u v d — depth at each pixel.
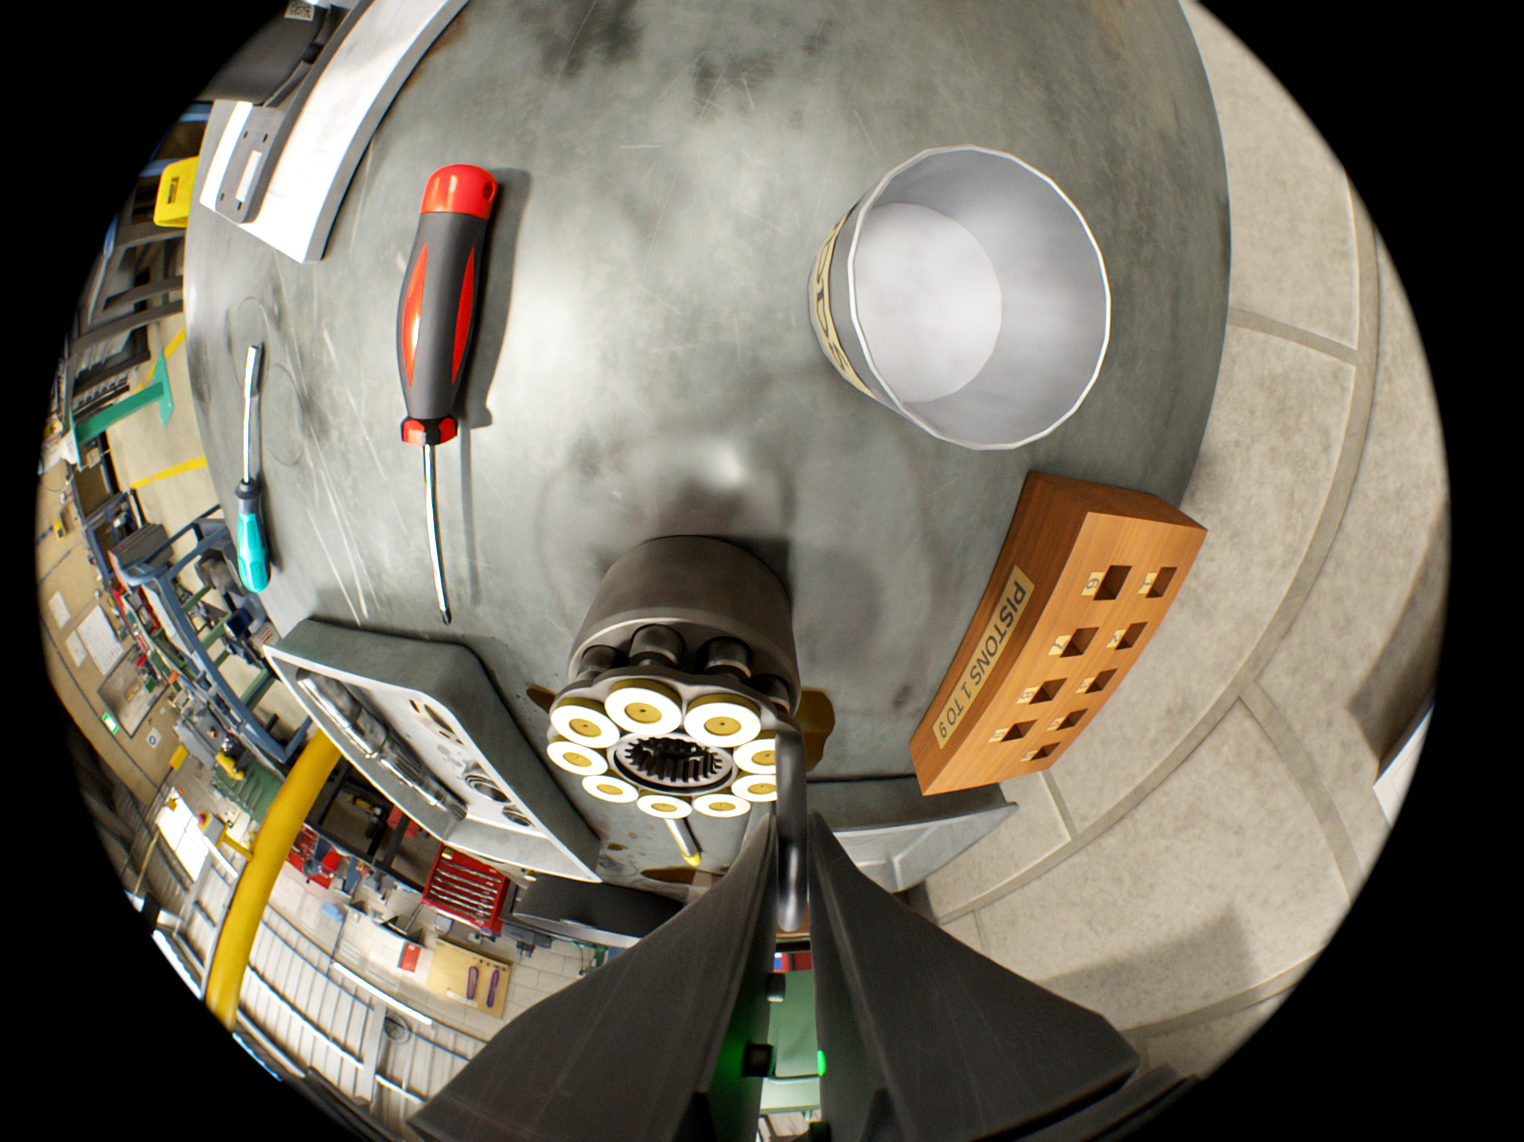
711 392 0.145
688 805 0.142
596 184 0.103
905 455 0.156
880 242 0.113
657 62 0.076
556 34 0.062
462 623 0.205
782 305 0.128
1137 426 0.142
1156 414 0.138
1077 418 0.144
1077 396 0.085
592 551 0.179
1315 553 0.066
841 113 0.089
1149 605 0.146
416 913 1.819
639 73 0.079
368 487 0.159
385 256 0.104
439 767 0.308
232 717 0.712
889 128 0.091
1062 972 0.147
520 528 0.173
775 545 0.178
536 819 0.242
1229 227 0.069
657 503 0.168
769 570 0.181
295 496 0.159
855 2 0.057
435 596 0.195
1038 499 0.150
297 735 0.828
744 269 0.122
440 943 1.743
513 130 0.086
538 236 0.111
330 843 1.692
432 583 0.190
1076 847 0.209
